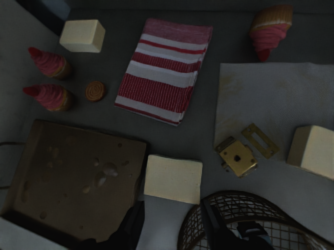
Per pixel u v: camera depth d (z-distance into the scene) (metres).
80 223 0.254
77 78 0.325
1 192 0.303
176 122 0.240
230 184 0.224
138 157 0.258
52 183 0.281
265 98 0.235
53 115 0.317
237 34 0.271
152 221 0.235
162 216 0.234
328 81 0.225
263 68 0.248
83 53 0.336
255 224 0.192
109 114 0.290
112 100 0.295
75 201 0.264
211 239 0.091
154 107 0.261
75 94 0.317
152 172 0.221
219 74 0.262
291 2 0.242
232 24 0.277
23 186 0.292
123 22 0.331
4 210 0.273
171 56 0.278
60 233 0.257
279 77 0.239
